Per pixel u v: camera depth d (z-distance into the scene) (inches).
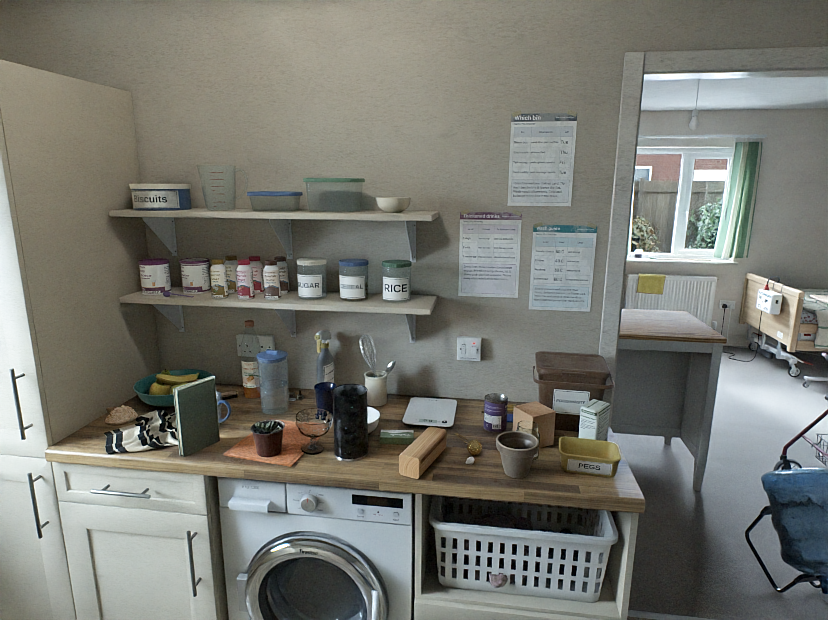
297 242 78.20
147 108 77.06
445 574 63.06
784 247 216.82
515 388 78.25
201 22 73.29
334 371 81.87
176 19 73.69
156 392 75.54
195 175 78.22
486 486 56.69
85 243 69.22
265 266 72.86
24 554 69.26
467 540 65.75
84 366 69.85
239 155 76.61
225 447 64.67
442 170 72.94
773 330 197.23
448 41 69.26
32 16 76.55
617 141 68.59
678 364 125.89
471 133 71.34
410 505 60.82
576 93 68.40
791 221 214.34
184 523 64.11
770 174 211.73
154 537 65.58
